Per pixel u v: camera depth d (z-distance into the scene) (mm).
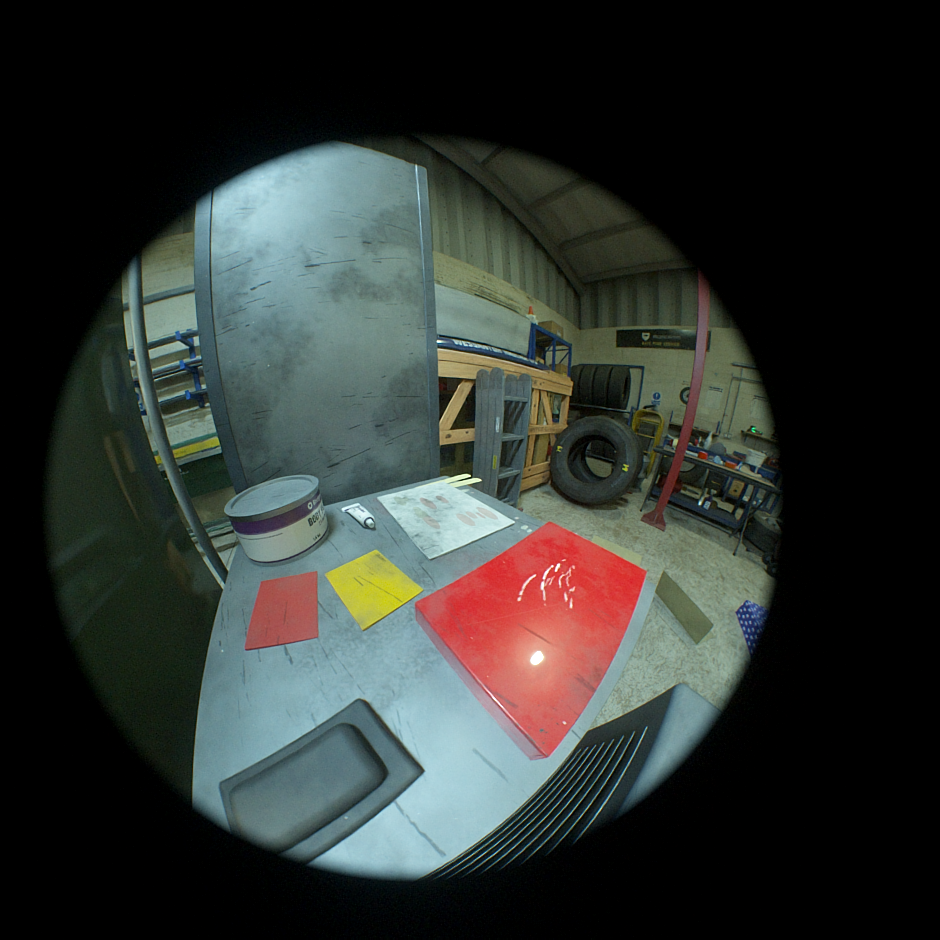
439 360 1258
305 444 397
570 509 2030
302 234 212
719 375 1515
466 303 1669
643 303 2180
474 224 1779
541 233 2035
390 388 435
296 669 144
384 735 94
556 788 122
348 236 247
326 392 377
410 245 301
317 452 416
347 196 197
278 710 111
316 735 90
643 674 560
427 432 524
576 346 3775
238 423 316
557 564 204
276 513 241
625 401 3212
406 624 190
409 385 452
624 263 1926
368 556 283
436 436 536
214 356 245
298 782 56
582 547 223
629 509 1922
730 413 1544
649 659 606
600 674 98
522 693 102
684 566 1024
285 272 238
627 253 1674
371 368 398
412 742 99
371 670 149
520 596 175
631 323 2625
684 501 1669
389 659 158
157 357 1035
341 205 204
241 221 150
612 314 2874
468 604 174
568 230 1847
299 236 212
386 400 442
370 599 216
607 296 2747
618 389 2889
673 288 1552
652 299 2008
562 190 1121
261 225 171
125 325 719
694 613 586
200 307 194
